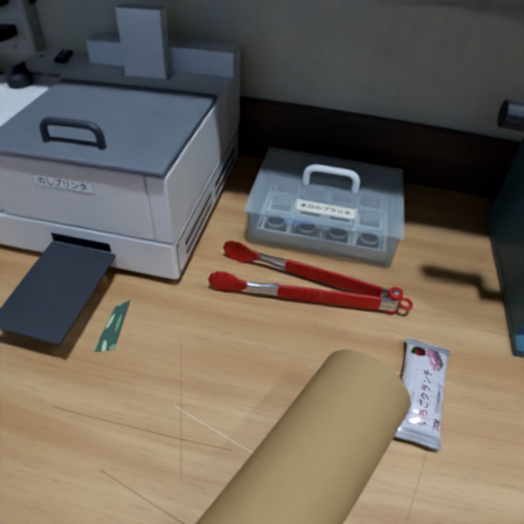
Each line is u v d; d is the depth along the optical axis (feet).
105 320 1.497
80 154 1.298
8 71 1.615
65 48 2.077
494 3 1.564
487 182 2.026
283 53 1.888
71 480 1.124
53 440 1.196
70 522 1.051
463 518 1.091
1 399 1.271
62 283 1.453
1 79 1.737
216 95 1.610
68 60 1.883
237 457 1.194
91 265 1.515
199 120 1.473
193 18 1.860
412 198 2.051
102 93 1.592
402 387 1.105
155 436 1.224
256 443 1.224
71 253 1.552
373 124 1.964
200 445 1.213
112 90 1.611
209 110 1.583
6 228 1.601
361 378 1.084
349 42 1.794
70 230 1.526
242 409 1.295
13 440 1.187
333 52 1.838
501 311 1.591
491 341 1.495
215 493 1.123
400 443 1.235
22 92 1.651
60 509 1.071
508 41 1.643
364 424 1.013
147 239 1.480
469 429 1.267
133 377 1.352
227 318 1.527
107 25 1.956
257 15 1.797
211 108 1.594
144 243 1.487
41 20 1.997
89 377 1.343
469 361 1.435
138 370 1.370
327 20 1.752
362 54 1.816
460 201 2.055
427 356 1.378
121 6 1.608
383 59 1.810
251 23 1.826
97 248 1.557
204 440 1.224
